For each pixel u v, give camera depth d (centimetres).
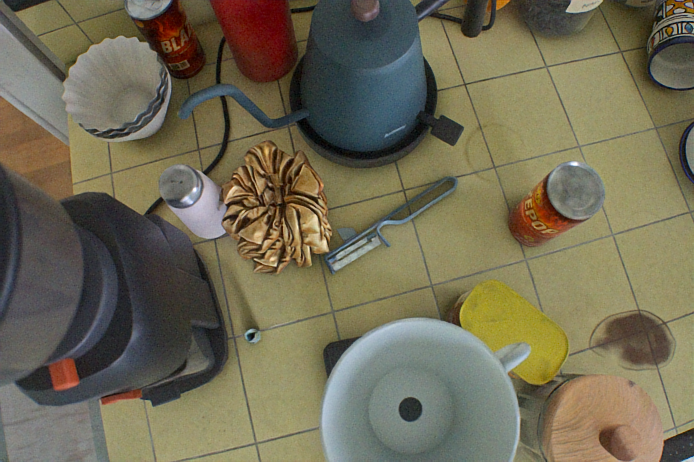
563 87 56.1
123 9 52.5
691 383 47.8
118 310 30.1
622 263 50.9
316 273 51.2
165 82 49.6
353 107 45.5
